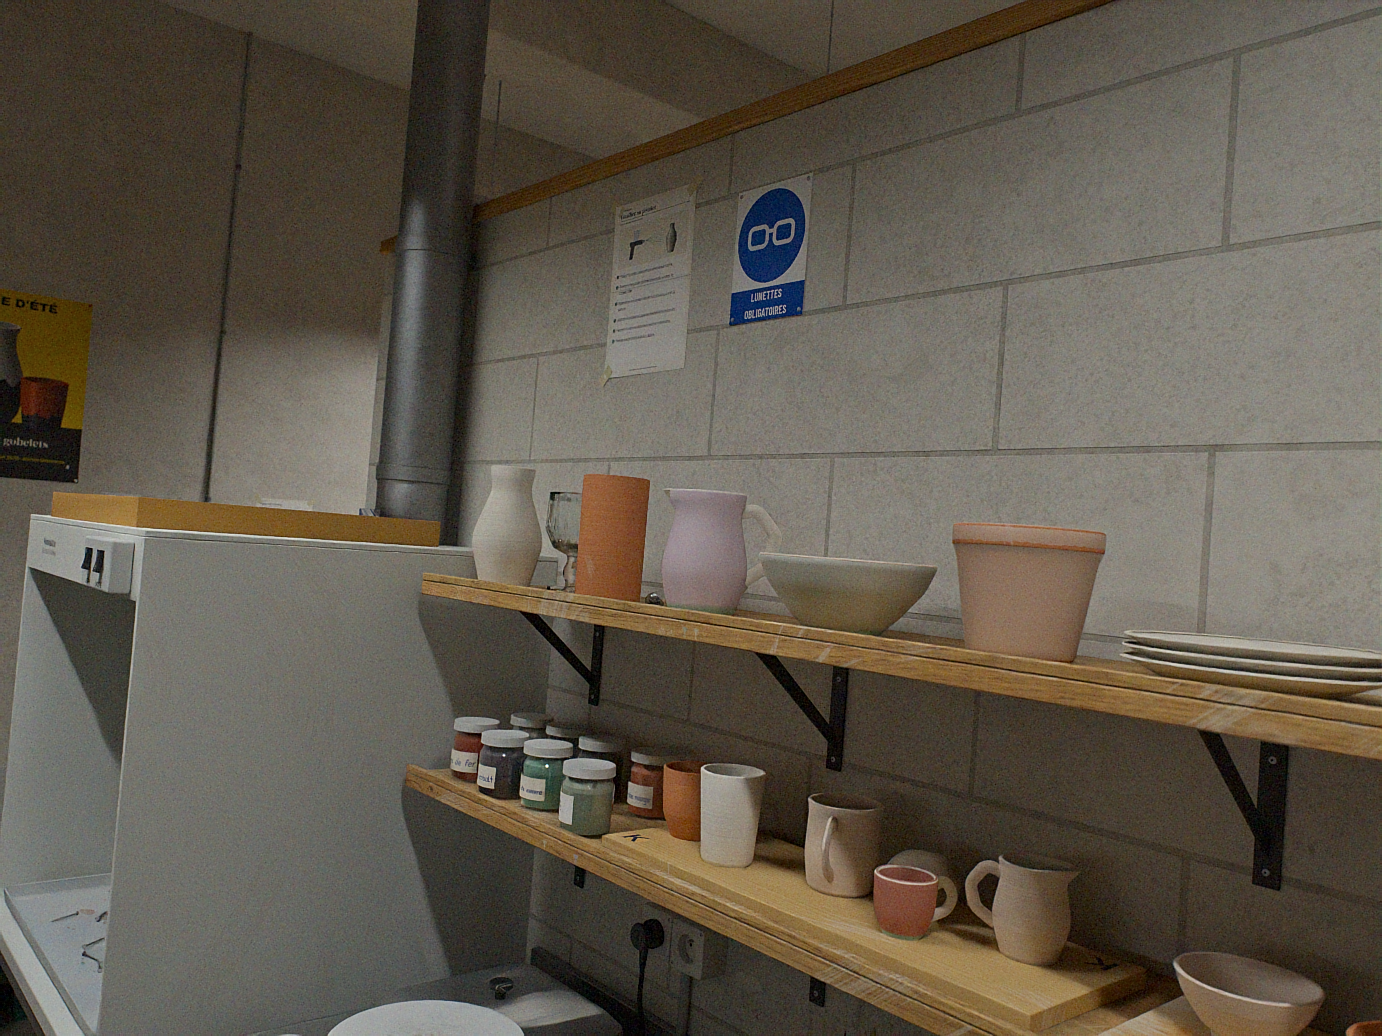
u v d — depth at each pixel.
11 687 3.534
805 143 1.549
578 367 1.936
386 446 2.133
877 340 1.421
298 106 4.084
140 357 3.756
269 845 1.618
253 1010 1.609
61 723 2.137
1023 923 1.018
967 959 1.024
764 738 1.519
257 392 4.016
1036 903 1.018
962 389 1.315
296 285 4.098
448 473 2.169
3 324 3.490
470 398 2.221
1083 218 1.211
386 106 4.310
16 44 3.493
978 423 1.294
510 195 2.139
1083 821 1.156
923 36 3.595
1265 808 1.015
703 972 1.513
